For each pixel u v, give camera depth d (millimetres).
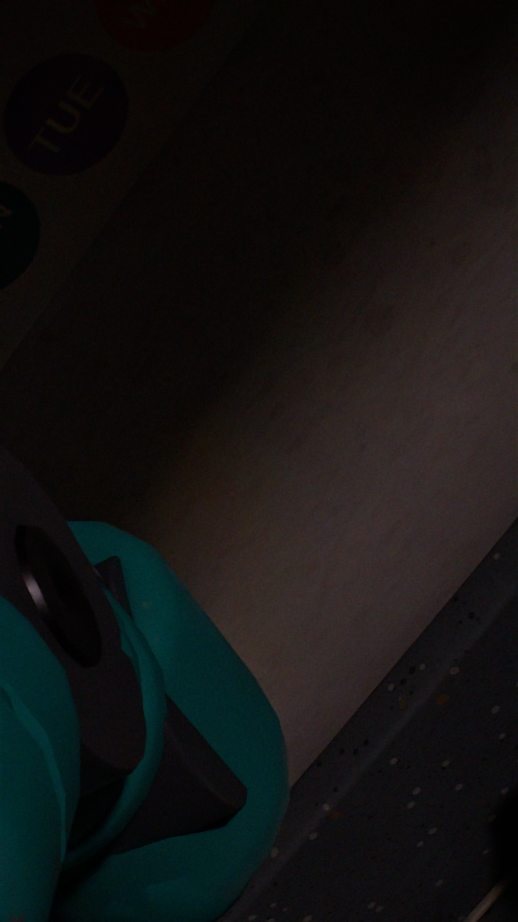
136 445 456
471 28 418
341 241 442
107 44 381
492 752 552
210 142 410
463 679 525
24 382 430
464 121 434
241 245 431
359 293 454
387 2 405
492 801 568
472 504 518
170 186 413
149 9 380
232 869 130
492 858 588
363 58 412
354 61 411
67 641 99
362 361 469
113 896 127
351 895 568
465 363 483
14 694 85
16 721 83
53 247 408
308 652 528
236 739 127
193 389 452
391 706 530
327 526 500
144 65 388
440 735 537
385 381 476
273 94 408
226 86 402
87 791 101
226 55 394
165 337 439
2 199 395
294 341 456
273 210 429
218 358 449
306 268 443
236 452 470
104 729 99
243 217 426
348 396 474
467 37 419
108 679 104
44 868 79
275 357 456
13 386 430
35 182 395
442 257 458
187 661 122
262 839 132
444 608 528
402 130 429
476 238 458
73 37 377
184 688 121
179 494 471
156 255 423
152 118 397
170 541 480
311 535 500
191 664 122
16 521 102
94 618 106
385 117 424
